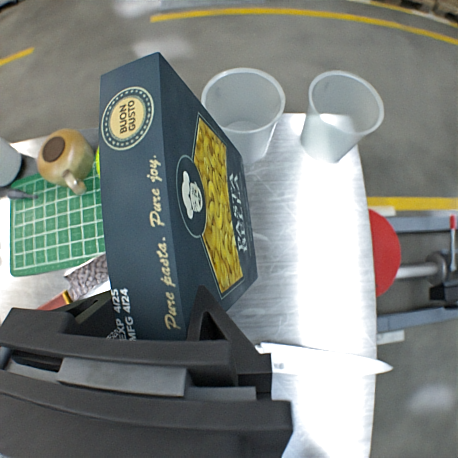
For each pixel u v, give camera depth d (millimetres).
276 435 55
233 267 190
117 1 1681
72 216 390
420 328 1178
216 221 166
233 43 1524
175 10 1615
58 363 75
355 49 1507
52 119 1463
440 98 1433
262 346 343
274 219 384
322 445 320
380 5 1618
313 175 395
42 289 373
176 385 62
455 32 1583
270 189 393
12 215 395
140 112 109
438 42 1545
